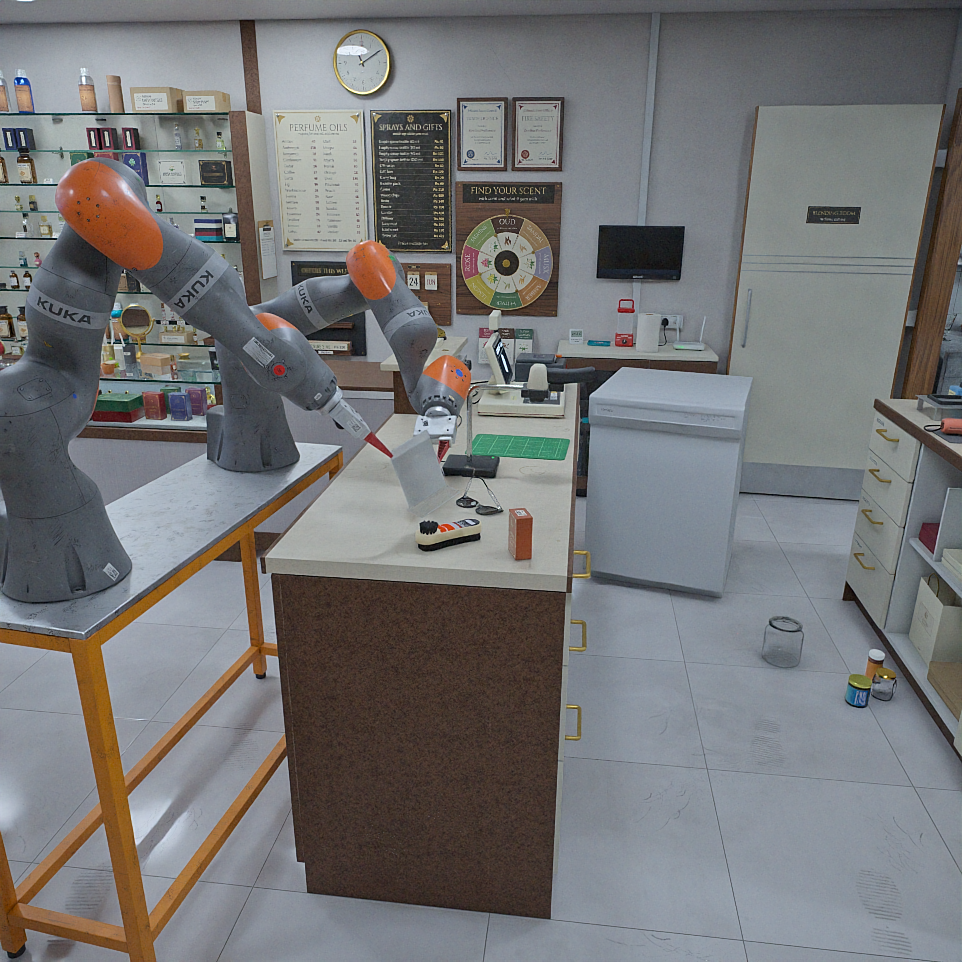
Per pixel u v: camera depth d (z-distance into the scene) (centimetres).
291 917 191.4
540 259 453.4
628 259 445.7
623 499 340.7
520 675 169.9
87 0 393.8
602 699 275.9
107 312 145.2
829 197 410.8
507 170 443.8
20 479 146.8
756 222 421.2
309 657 174.9
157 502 203.8
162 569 167.3
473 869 189.2
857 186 406.8
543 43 420.8
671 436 324.6
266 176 457.0
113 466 369.0
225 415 228.2
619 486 339.5
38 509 150.2
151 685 281.6
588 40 417.8
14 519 152.0
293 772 186.1
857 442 448.4
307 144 450.2
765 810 226.3
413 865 191.1
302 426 353.7
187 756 246.1
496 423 269.2
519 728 174.4
